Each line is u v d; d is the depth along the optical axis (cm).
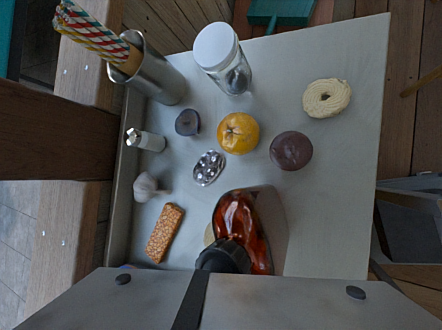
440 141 86.3
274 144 28.7
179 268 36.4
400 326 5.6
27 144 27.6
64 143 31.8
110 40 25.3
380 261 75.6
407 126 91.5
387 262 74.7
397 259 66.1
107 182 40.6
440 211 27.7
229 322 5.7
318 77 28.4
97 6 36.9
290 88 30.1
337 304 6.5
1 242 268.1
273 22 72.1
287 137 27.8
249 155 32.1
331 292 7.1
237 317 5.9
